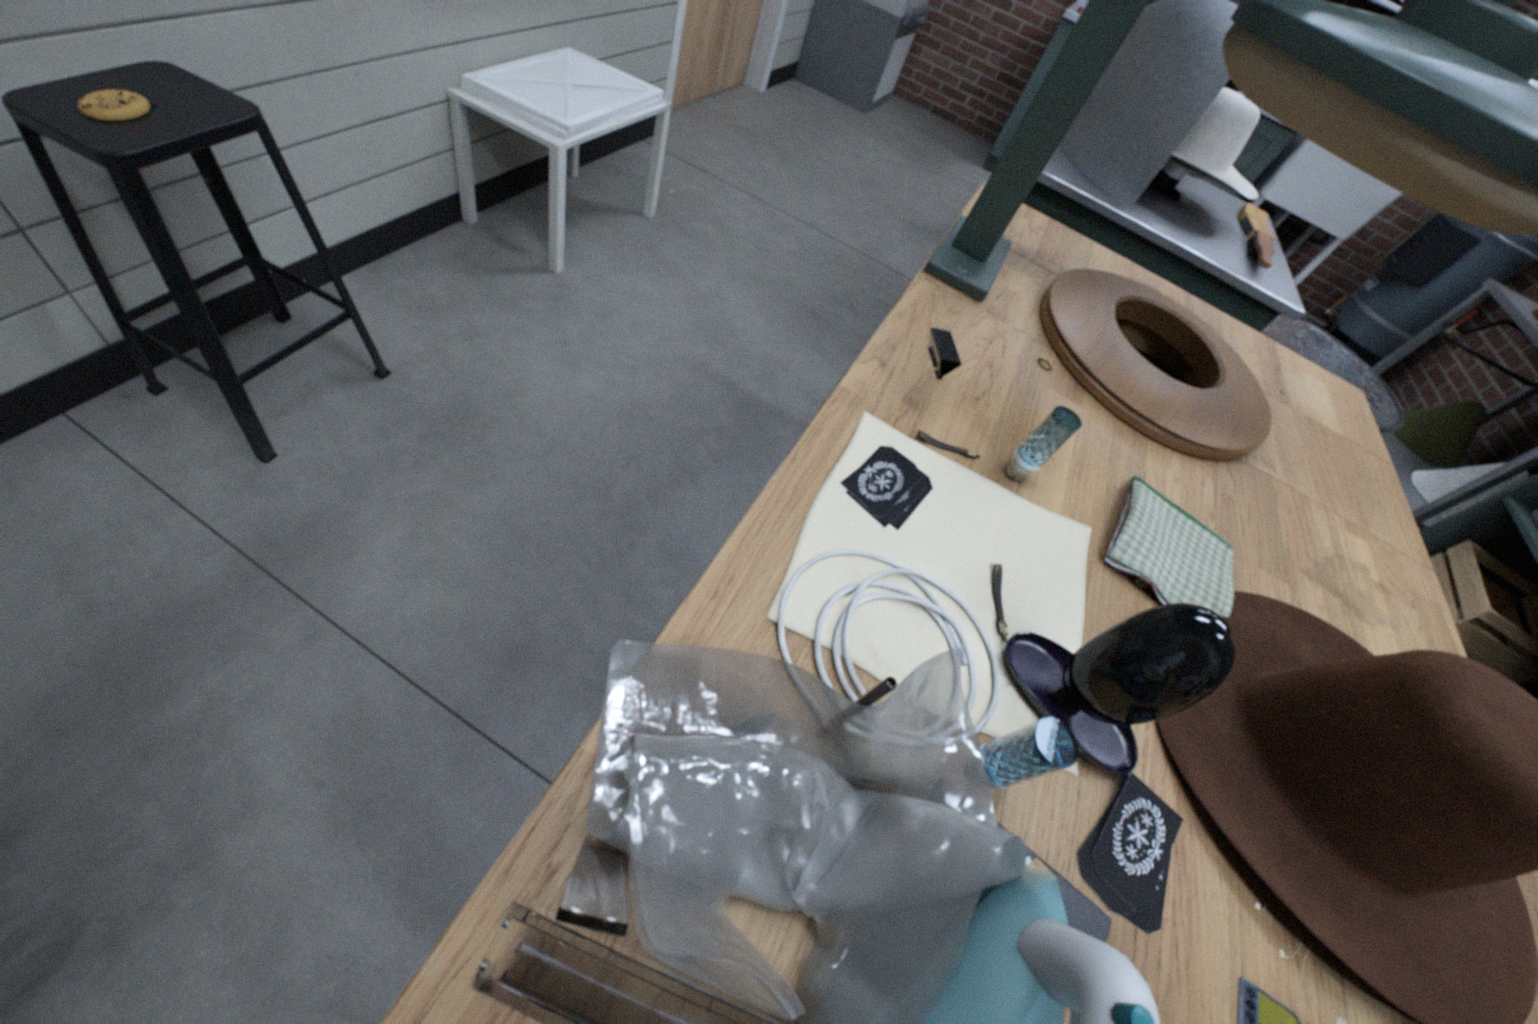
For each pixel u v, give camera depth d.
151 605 1.054
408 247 1.816
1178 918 0.405
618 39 2.128
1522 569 1.821
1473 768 0.380
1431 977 0.414
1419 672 0.421
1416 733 0.405
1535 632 1.713
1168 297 0.966
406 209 1.744
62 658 0.967
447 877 0.938
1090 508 0.647
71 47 0.945
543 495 1.413
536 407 1.565
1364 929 0.425
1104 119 1.313
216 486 1.219
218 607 1.083
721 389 1.779
